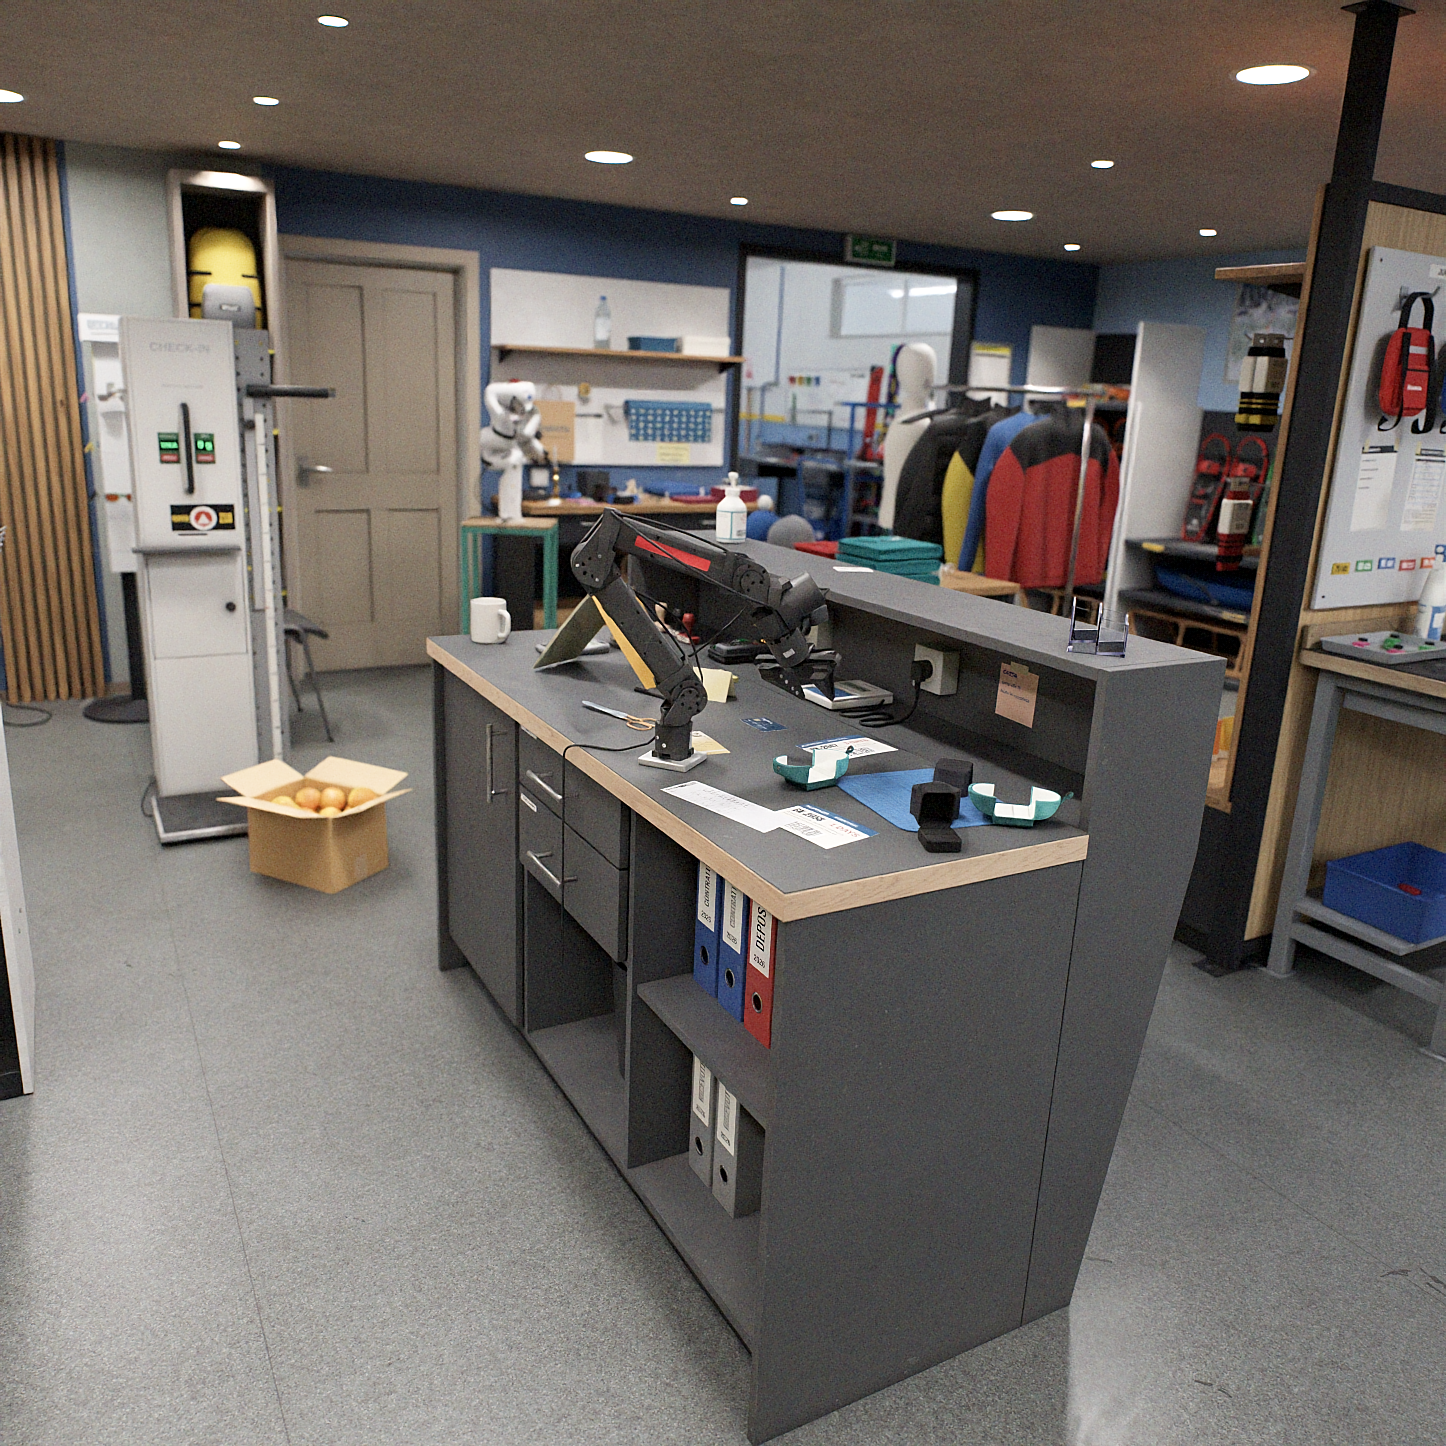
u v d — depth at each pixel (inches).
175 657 156.55
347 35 125.16
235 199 202.54
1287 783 122.69
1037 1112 71.15
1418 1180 92.15
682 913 80.40
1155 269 285.53
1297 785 123.64
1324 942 120.09
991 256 283.56
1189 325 278.54
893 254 267.93
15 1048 99.66
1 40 131.48
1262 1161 93.84
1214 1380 72.24
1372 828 132.78
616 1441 66.39
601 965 102.80
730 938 75.73
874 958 61.36
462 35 123.62
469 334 228.08
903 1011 63.38
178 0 115.13
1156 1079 104.86
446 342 231.03
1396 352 108.85
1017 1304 75.10
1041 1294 76.10
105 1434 65.22
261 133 178.51
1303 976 125.28
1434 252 113.07
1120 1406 70.09
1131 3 104.77
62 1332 72.04
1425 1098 103.45
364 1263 79.00
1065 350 299.66
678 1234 77.42
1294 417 112.87
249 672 161.19
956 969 64.57
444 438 235.49
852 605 85.13
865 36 118.20
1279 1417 69.68
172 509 151.50
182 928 125.31
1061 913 67.66
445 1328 73.86
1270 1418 69.59
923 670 87.15
